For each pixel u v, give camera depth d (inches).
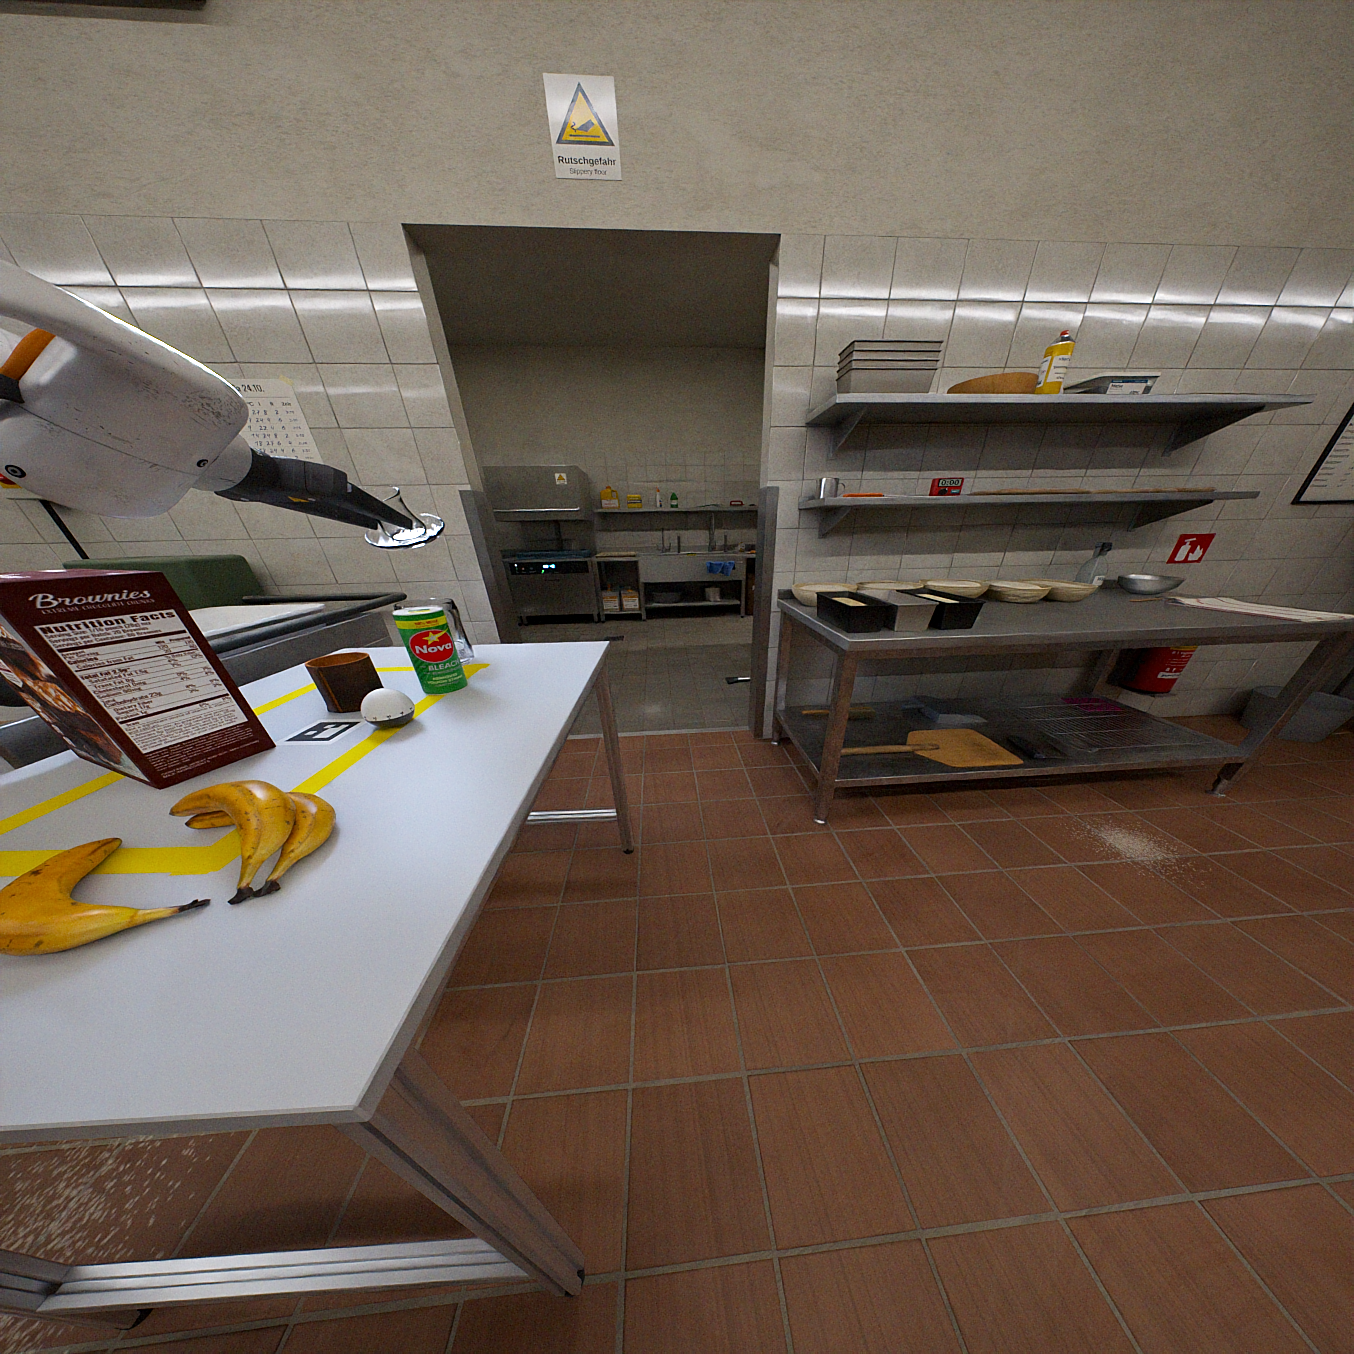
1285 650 76.68
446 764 18.57
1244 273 48.98
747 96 39.43
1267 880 45.15
